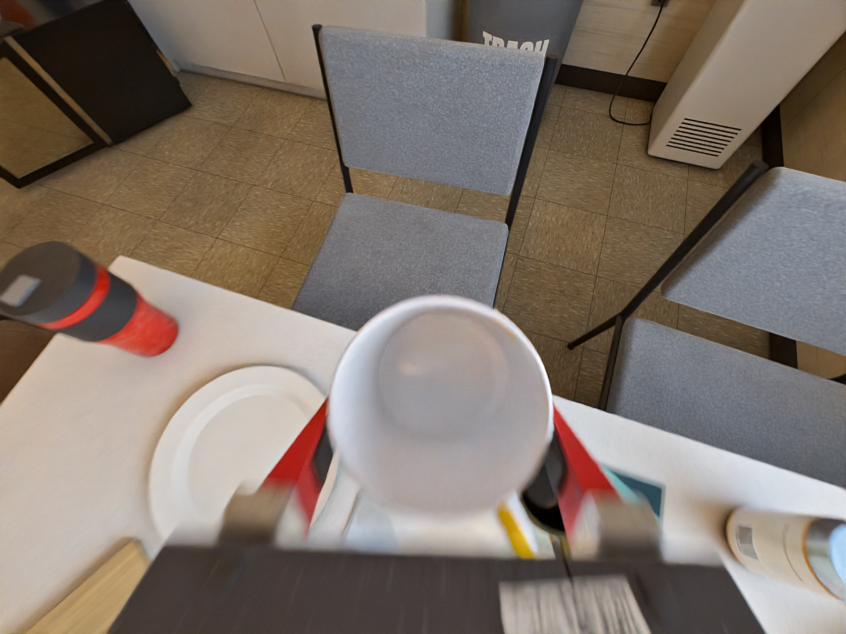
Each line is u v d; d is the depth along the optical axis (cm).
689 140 147.5
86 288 37.1
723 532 40.1
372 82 70.9
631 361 75.2
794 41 110.6
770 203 51.4
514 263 140.7
